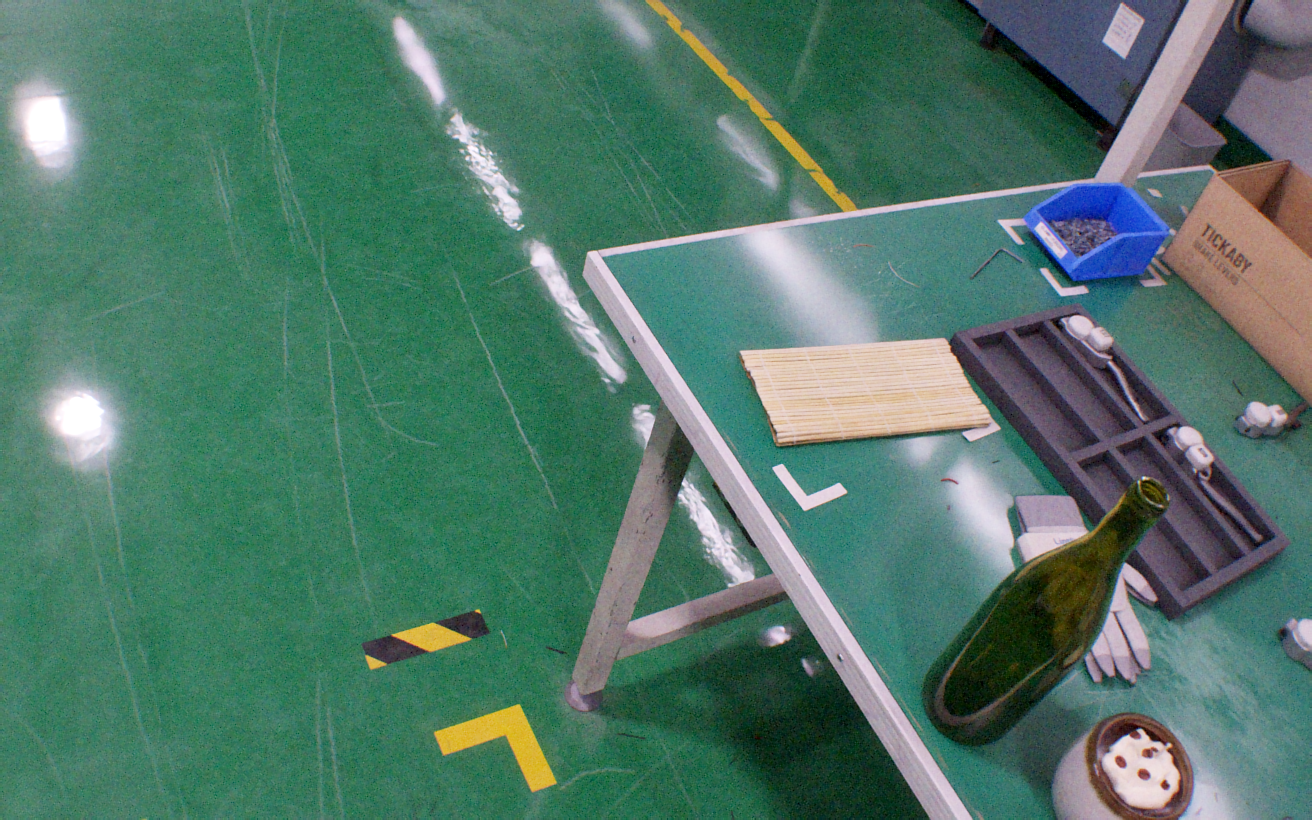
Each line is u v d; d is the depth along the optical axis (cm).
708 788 156.4
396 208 235.5
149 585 160.0
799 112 301.4
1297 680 89.3
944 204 131.8
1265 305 122.4
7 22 262.3
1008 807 75.7
